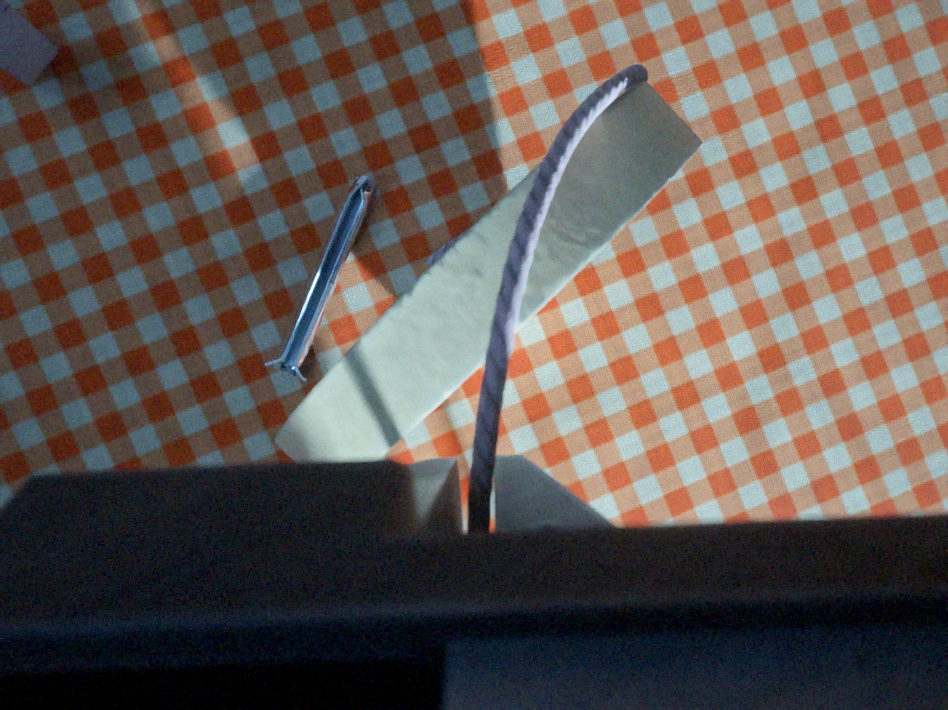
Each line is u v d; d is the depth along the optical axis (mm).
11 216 221
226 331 225
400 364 118
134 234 223
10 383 221
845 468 238
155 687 51
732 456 235
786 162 235
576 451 232
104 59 222
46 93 221
